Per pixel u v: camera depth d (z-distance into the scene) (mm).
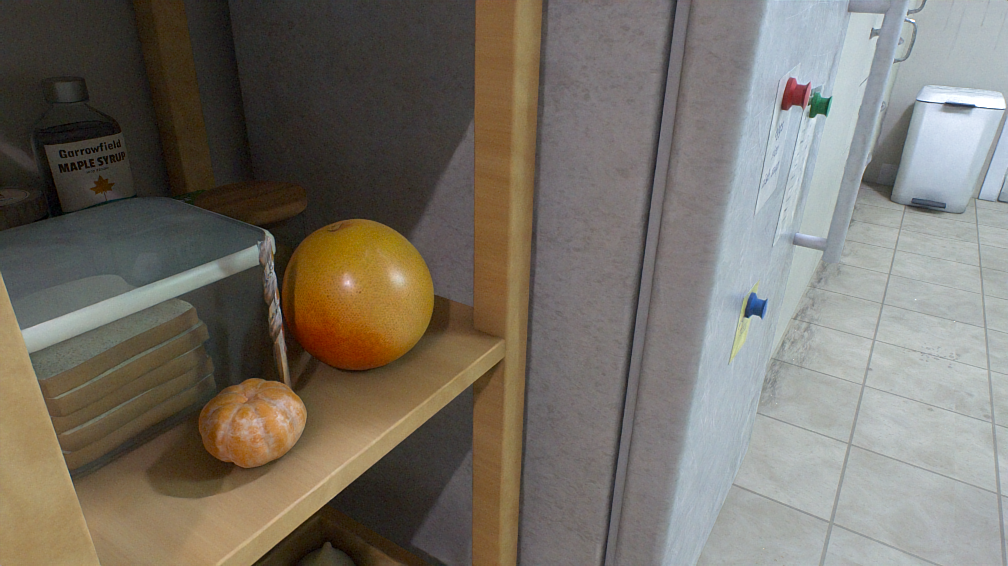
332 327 426
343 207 704
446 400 475
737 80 445
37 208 548
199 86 737
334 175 694
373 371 483
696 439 625
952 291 1803
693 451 627
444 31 557
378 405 446
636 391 596
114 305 346
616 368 585
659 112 492
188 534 341
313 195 724
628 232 530
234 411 372
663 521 620
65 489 246
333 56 635
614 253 544
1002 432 1240
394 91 609
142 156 702
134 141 691
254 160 758
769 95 507
